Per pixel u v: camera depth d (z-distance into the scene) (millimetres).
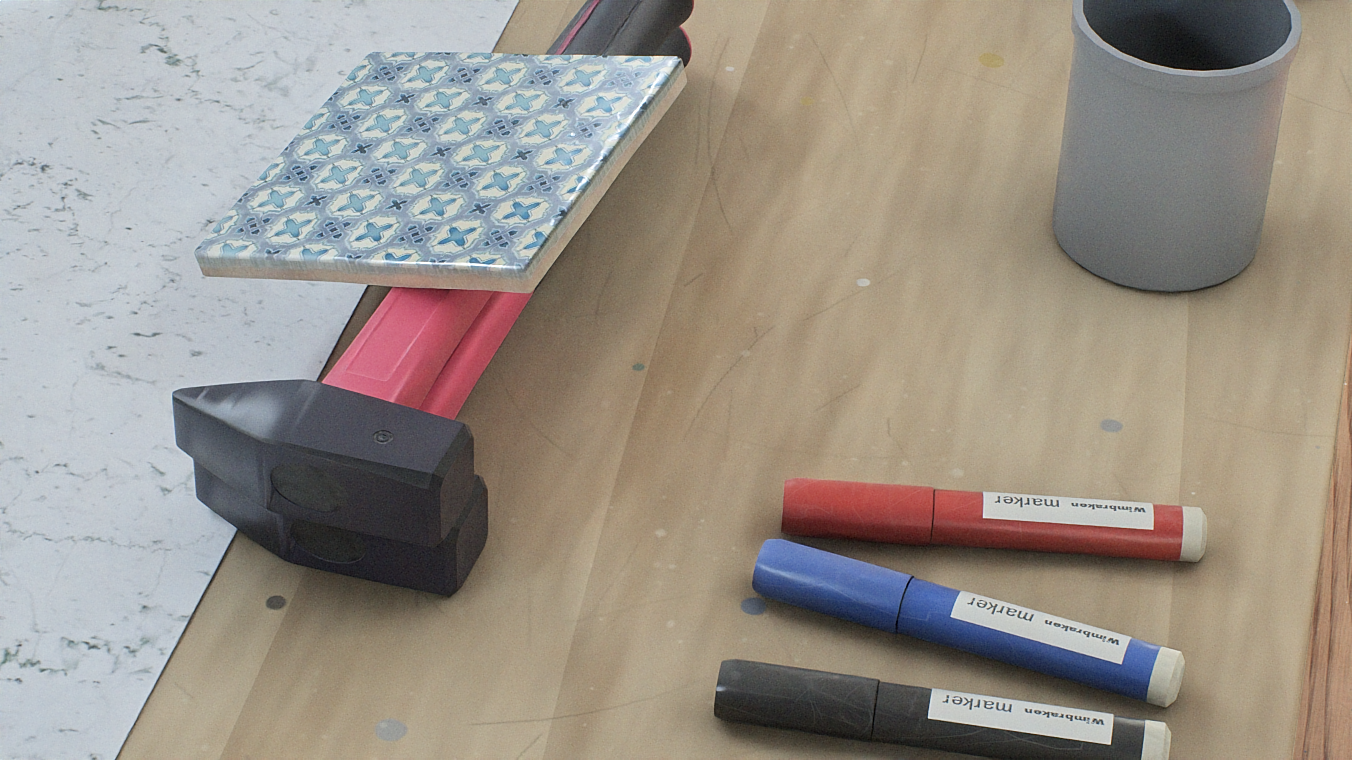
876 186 1223
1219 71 1117
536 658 1020
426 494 996
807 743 994
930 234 1200
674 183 1221
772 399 1123
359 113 1160
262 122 1244
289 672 1013
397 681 1011
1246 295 1176
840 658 1024
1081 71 1147
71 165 1218
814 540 1067
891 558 1061
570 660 1020
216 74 1268
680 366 1136
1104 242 1170
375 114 1157
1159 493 1090
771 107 1262
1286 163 1242
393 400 1032
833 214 1209
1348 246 1201
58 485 1077
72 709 996
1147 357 1147
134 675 1008
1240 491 1092
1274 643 1034
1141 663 1002
